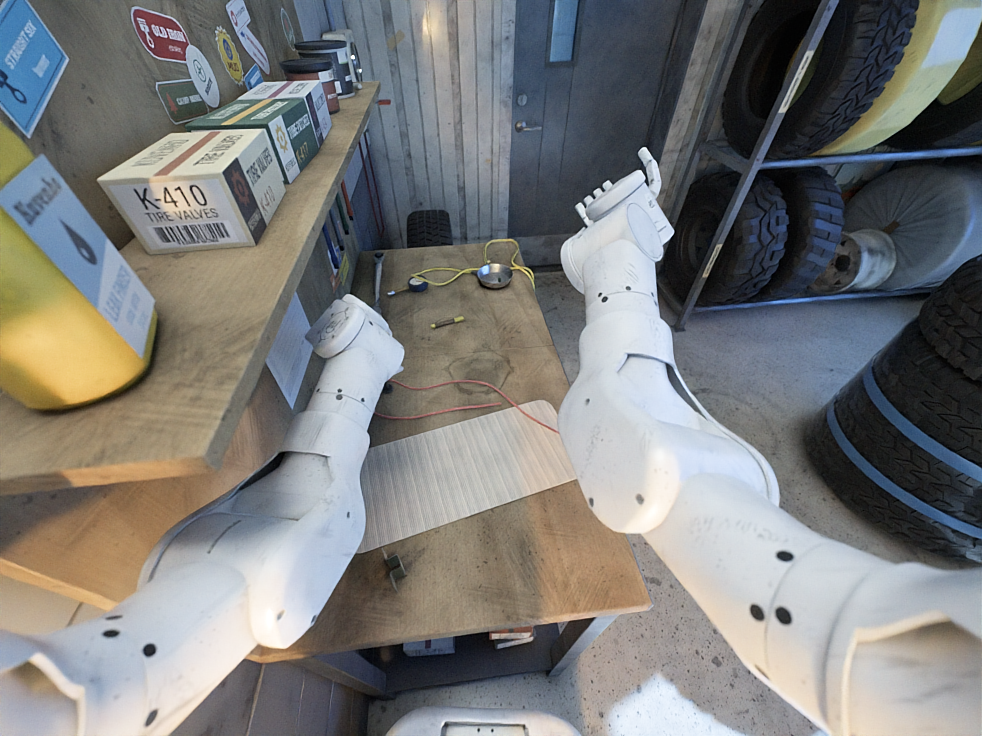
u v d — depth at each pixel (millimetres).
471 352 1023
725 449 287
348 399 439
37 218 192
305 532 310
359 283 1276
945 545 1414
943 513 1333
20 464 205
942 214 2124
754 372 2174
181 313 300
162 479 406
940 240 2142
